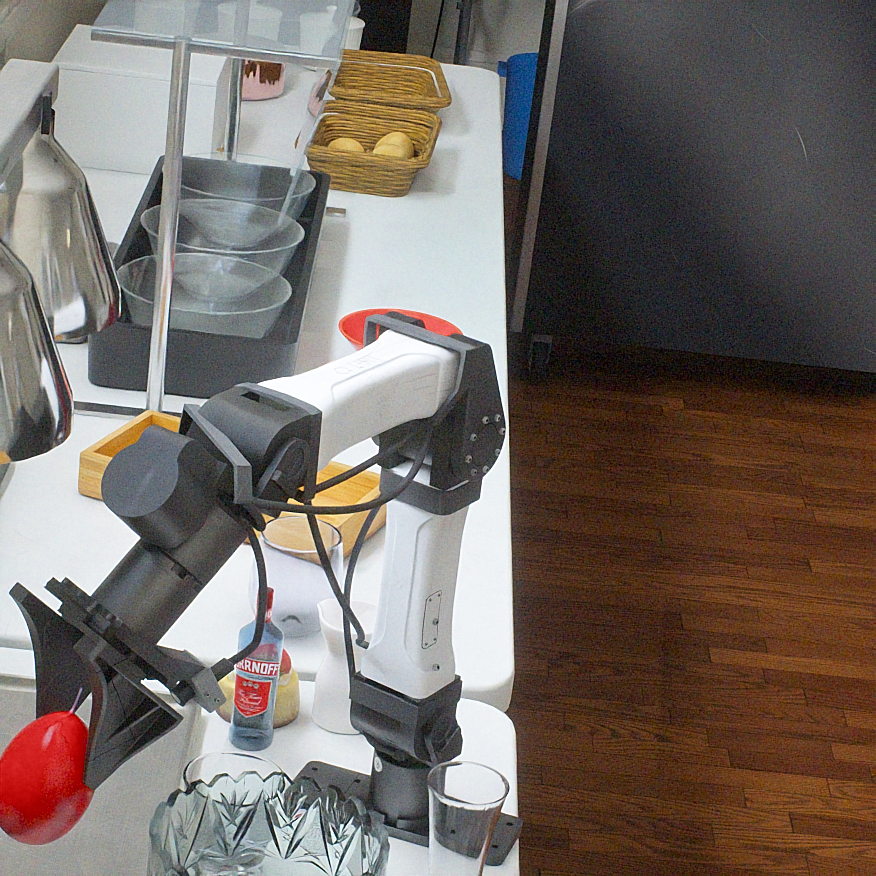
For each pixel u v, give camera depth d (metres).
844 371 5.383
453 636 2.400
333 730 2.196
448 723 2.008
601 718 3.792
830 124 4.800
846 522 4.610
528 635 4.026
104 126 3.661
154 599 1.646
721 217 4.880
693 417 5.022
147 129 3.662
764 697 3.918
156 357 2.781
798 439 4.976
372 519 1.981
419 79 4.262
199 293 3.196
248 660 2.115
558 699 3.833
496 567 2.557
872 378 5.362
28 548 2.472
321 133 3.881
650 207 4.876
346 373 1.768
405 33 6.104
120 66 3.645
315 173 3.509
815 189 4.853
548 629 4.054
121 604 1.643
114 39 2.640
